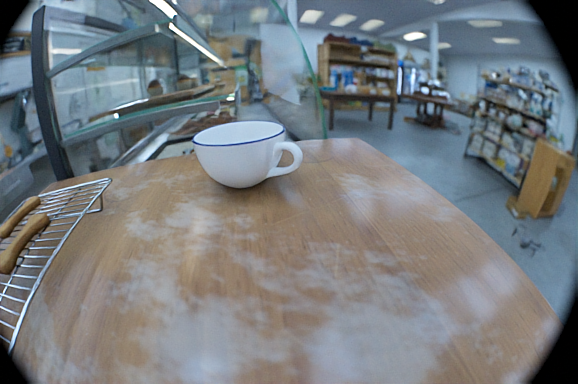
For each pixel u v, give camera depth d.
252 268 0.154
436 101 3.898
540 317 0.059
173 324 0.111
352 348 0.097
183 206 0.230
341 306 0.122
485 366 0.058
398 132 3.929
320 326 0.112
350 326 0.109
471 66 6.653
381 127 4.241
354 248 0.166
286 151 0.363
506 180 1.992
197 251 0.170
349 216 0.203
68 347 0.074
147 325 0.107
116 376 0.071
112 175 0.329
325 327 0.111
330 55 5.538
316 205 0.222
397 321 0.106
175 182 0.284
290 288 0.138
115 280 0.136
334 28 7.003
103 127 0.349
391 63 5.536
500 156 1.930
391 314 0.111
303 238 0.180
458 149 3.154
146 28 0.277
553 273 0.662
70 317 0.095
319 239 0.178
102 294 0.122
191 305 0.125
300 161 0.218
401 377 0.075
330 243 0.173
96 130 0.348
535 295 0.077
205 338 0.105
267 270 0.152
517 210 1.340
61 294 0.110
